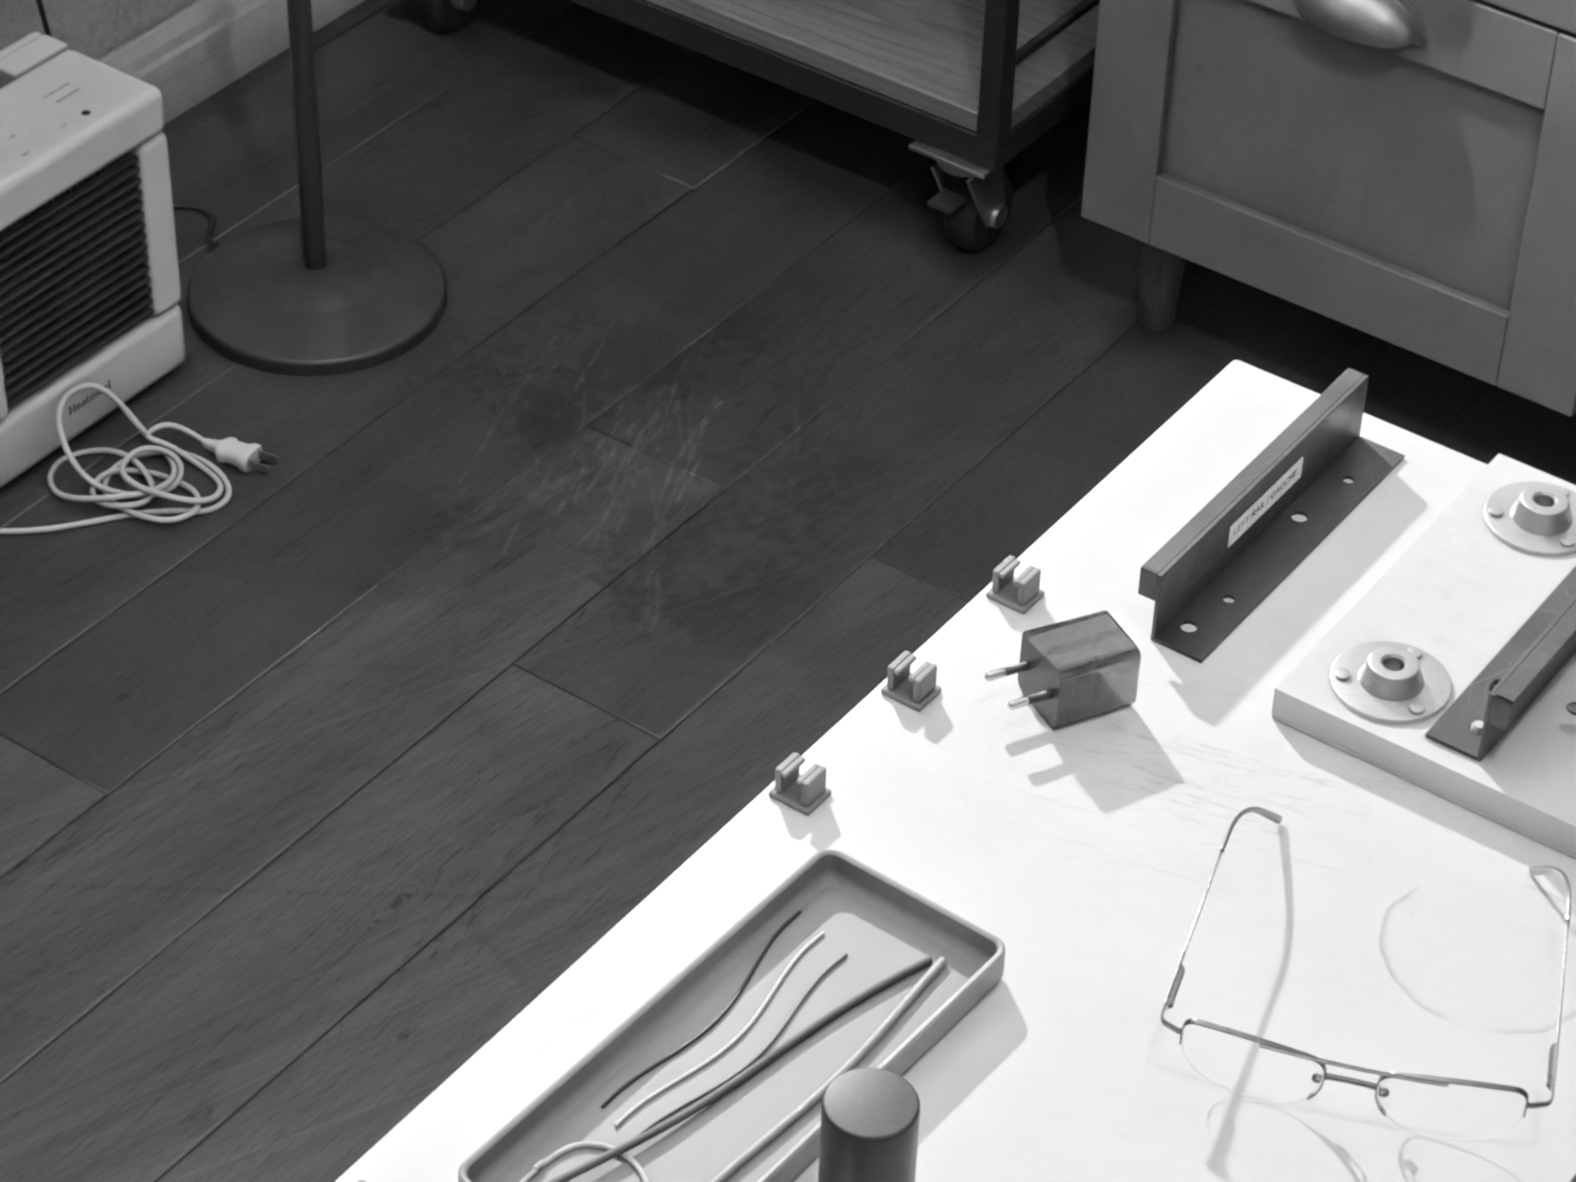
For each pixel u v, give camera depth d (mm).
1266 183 2674
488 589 2610
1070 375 2822
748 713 2514
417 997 2302
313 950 2332
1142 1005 1337
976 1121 1292
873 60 2882
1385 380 2826
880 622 2591
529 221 2967
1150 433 2768
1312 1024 1332
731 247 2944
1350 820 1415
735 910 1371
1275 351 2852
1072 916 1372
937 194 2890
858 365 2825
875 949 1351
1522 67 2480
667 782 2459
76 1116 2219
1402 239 2625
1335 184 2636
